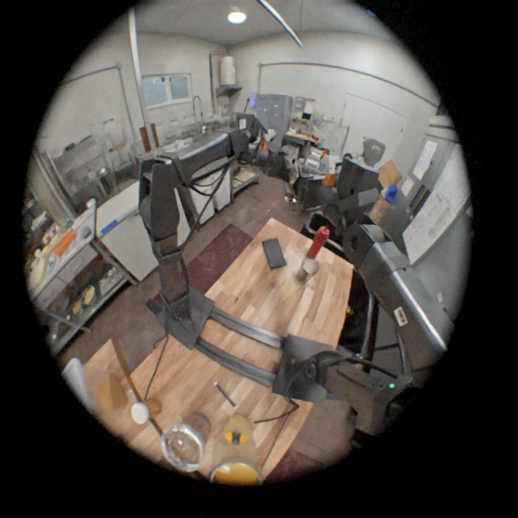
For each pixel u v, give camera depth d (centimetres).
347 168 18.3
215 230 199.7
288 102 255.4
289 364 30.8
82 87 73.8
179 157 20.3
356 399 8.9
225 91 335.5
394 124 143.5
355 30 81.2
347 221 20.7
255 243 71.0
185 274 30.6
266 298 51.8
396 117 133.3
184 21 107.9
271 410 24.7
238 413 24.2
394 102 121.0
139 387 24.1
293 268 60.9
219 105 348.6
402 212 110.8
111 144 169.3
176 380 29.3
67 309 67.6
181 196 192.2
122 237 99.4
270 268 59.6
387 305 9.7
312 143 294.4
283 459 32.3
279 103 254.0
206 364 34.6
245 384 30.8
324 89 203.3
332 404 59.0
